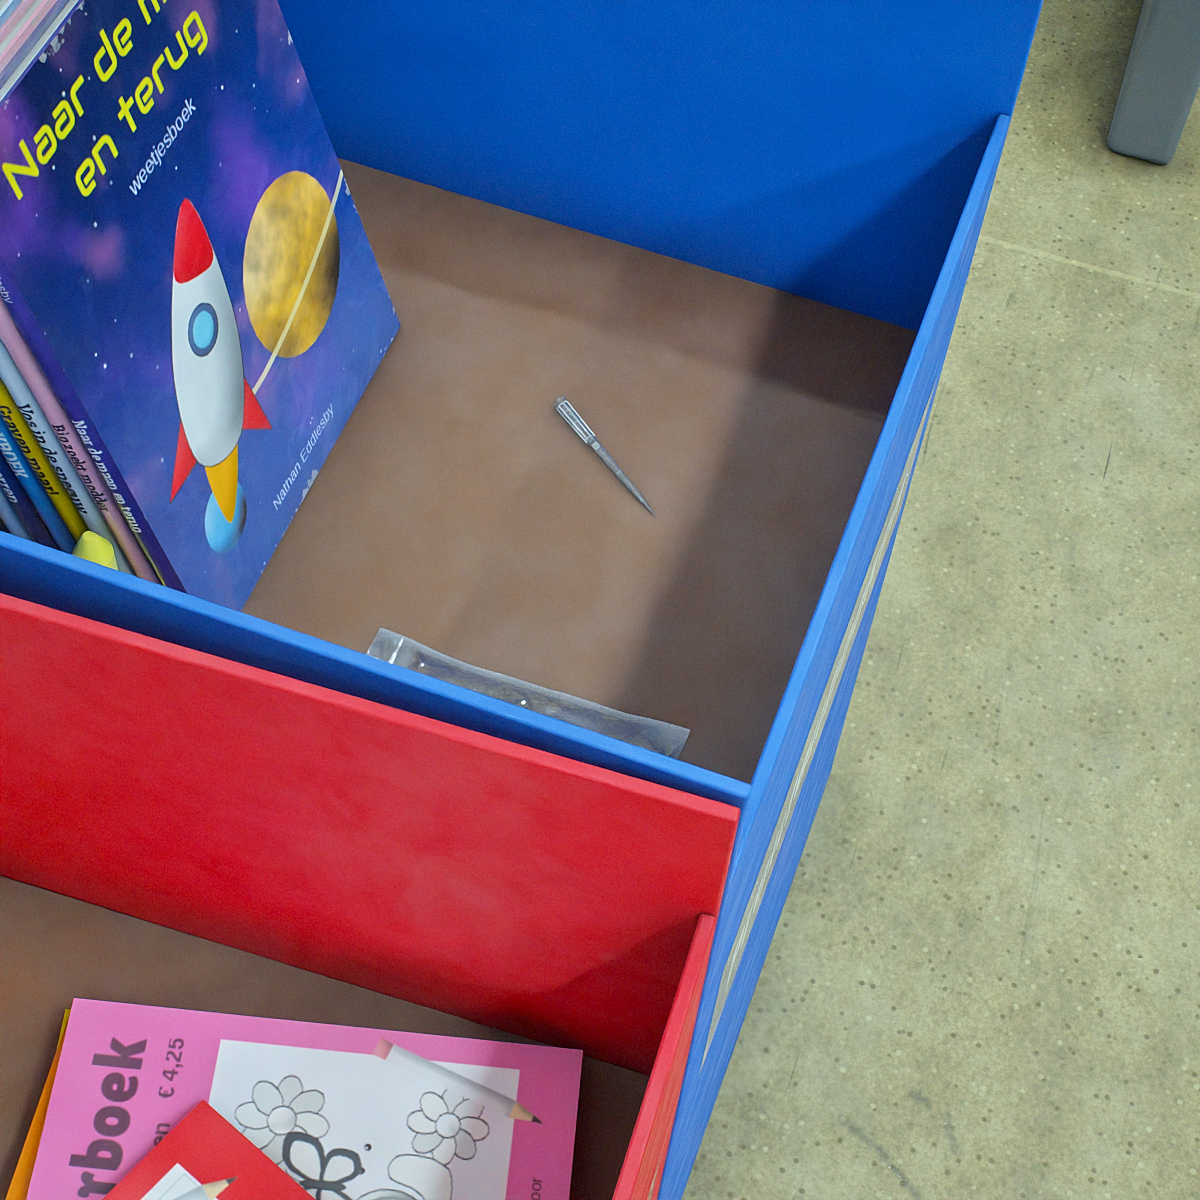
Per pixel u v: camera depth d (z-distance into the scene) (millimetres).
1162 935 1470
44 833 885
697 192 1118
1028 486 1685
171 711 765
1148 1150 1382
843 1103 1390
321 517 1053
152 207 903
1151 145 1877
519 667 1010
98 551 936
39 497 945
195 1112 847
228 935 914
